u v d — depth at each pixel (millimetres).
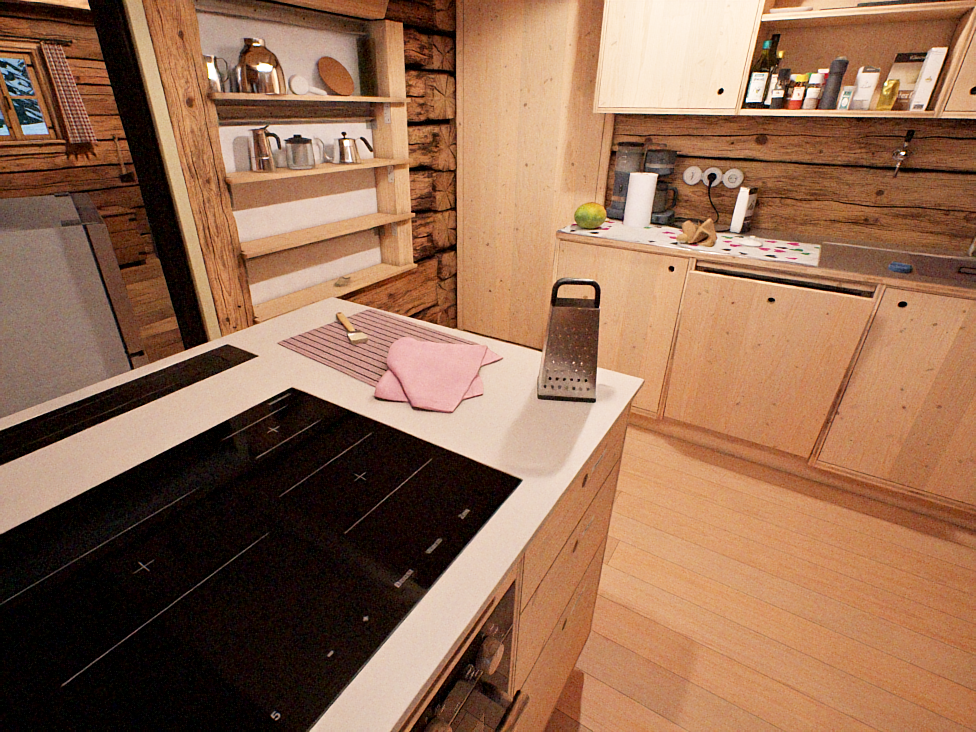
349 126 2573
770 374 2018
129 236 4841
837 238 2251
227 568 621
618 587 1696
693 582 1717
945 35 1858
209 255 1987
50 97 4366
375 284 2845
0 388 1919
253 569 620
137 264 5035
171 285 2071
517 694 707
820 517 1996
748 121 2285
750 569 1767
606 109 2301
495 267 3273
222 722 466
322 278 2681
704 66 2045
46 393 2014
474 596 589
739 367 2072
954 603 1653
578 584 1109
